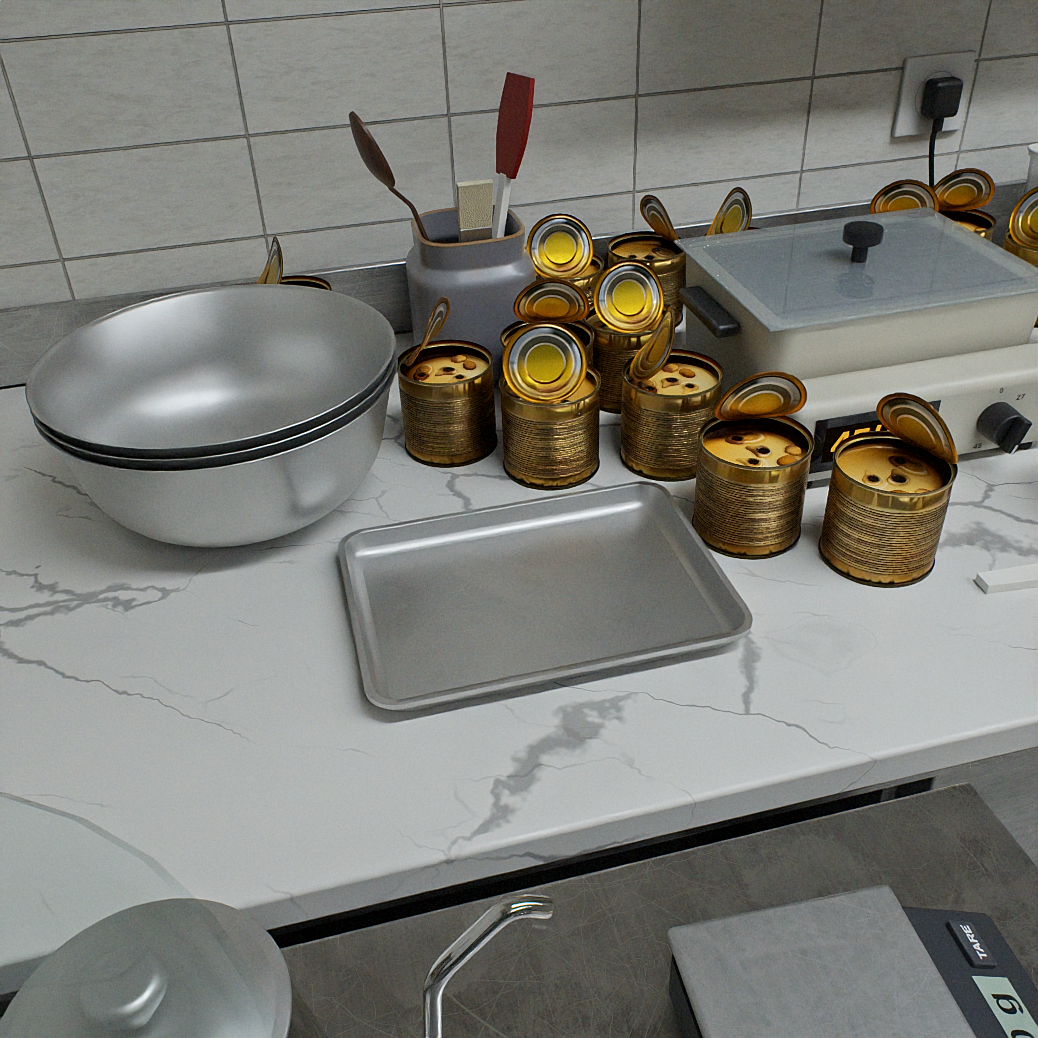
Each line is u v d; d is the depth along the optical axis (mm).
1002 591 752
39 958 547
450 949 413
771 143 1148
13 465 946
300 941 955
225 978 378
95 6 919
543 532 830
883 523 731
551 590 770
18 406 1039
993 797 732
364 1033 503
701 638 694
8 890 576
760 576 777
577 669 676
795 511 783
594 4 1021
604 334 943
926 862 570
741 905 552
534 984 520
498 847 591
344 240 1090
